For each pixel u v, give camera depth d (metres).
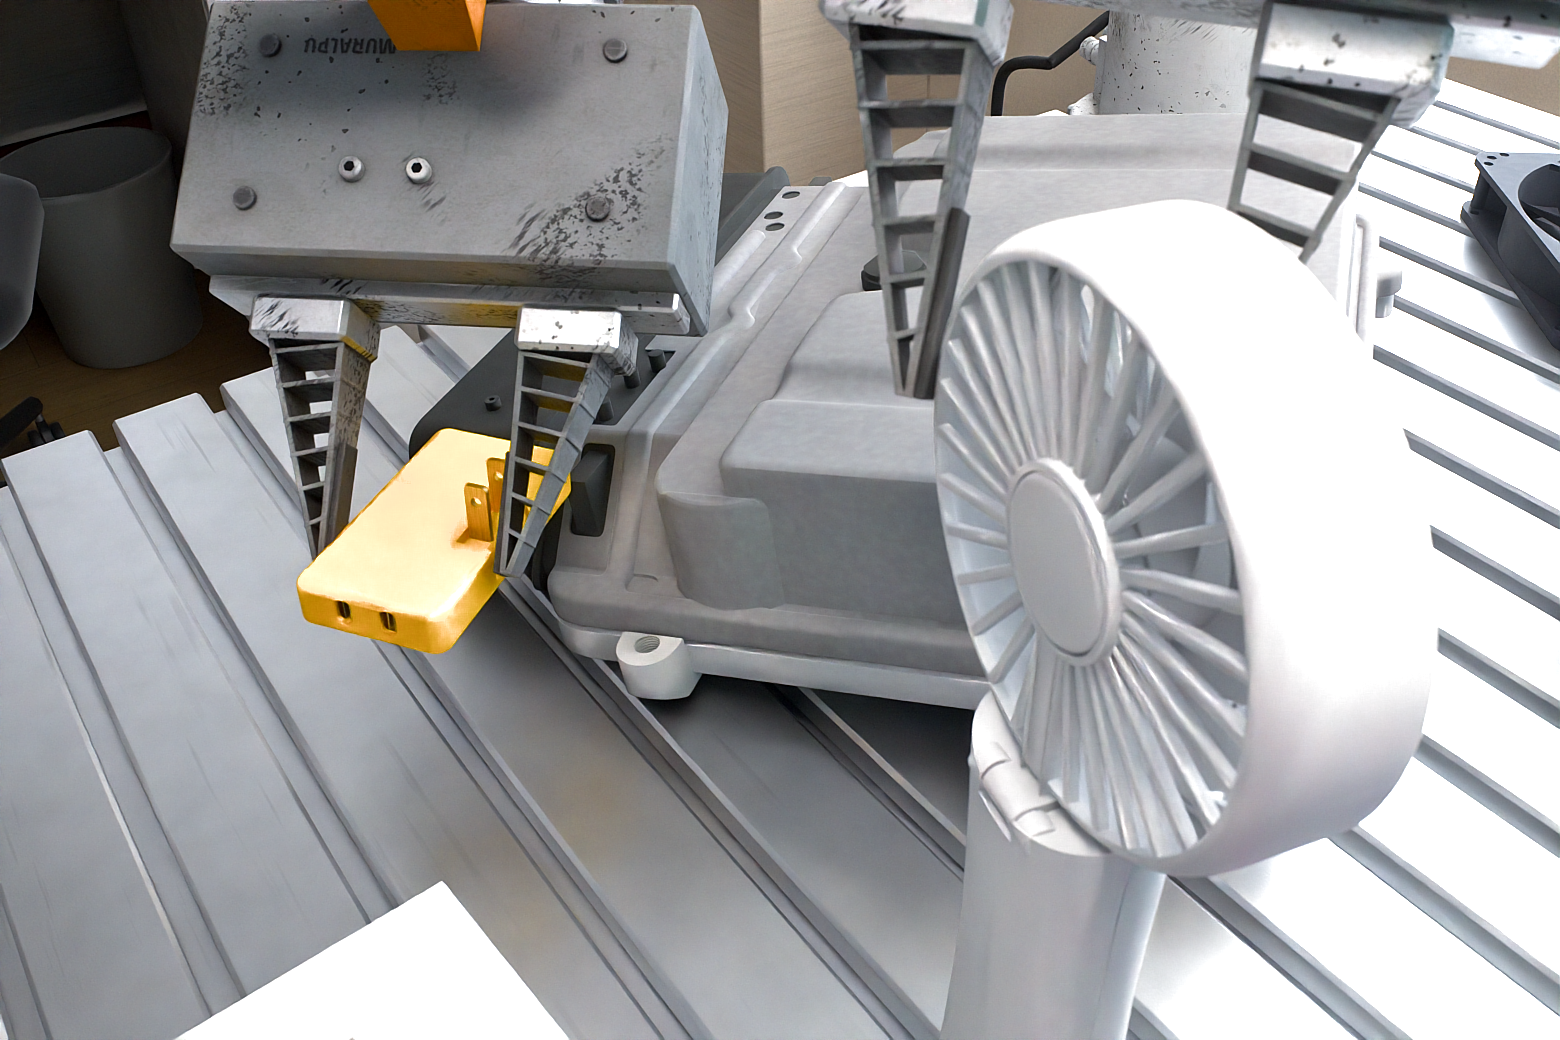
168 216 2.237
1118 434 0.186
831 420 0.389
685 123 0.351
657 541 0.422
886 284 0.232
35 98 2.281
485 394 0.460
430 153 0.356
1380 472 0.165
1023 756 0.236
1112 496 0.189
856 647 0.385
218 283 0.377
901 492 0.362
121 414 2.194
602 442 0.434
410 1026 0.323
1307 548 0.162
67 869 0.374
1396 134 0.750
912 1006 0.337
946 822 0.382
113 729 0.432
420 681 0.447
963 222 0.233
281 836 0.382
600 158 0.351
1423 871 0.364
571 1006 0.338
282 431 0.541
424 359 0.582
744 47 1.610
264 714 0.436
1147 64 0.689
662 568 0.420
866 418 0.387
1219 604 0.169
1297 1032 0.328
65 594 0.466
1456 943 0.346
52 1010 0.339
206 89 0.365
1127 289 0.176
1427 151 0.731
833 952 0.363
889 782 0.399
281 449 0.532
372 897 0.380
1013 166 0.528
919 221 0.229
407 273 0.364
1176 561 0.195
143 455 0.531
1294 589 0.162
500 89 0.357
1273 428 0.163
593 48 0.356
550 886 0.368
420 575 0.357
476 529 0.369
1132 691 0.196
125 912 0.362
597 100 0.354
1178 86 0.685
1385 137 0.747
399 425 0.543
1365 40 0.203
